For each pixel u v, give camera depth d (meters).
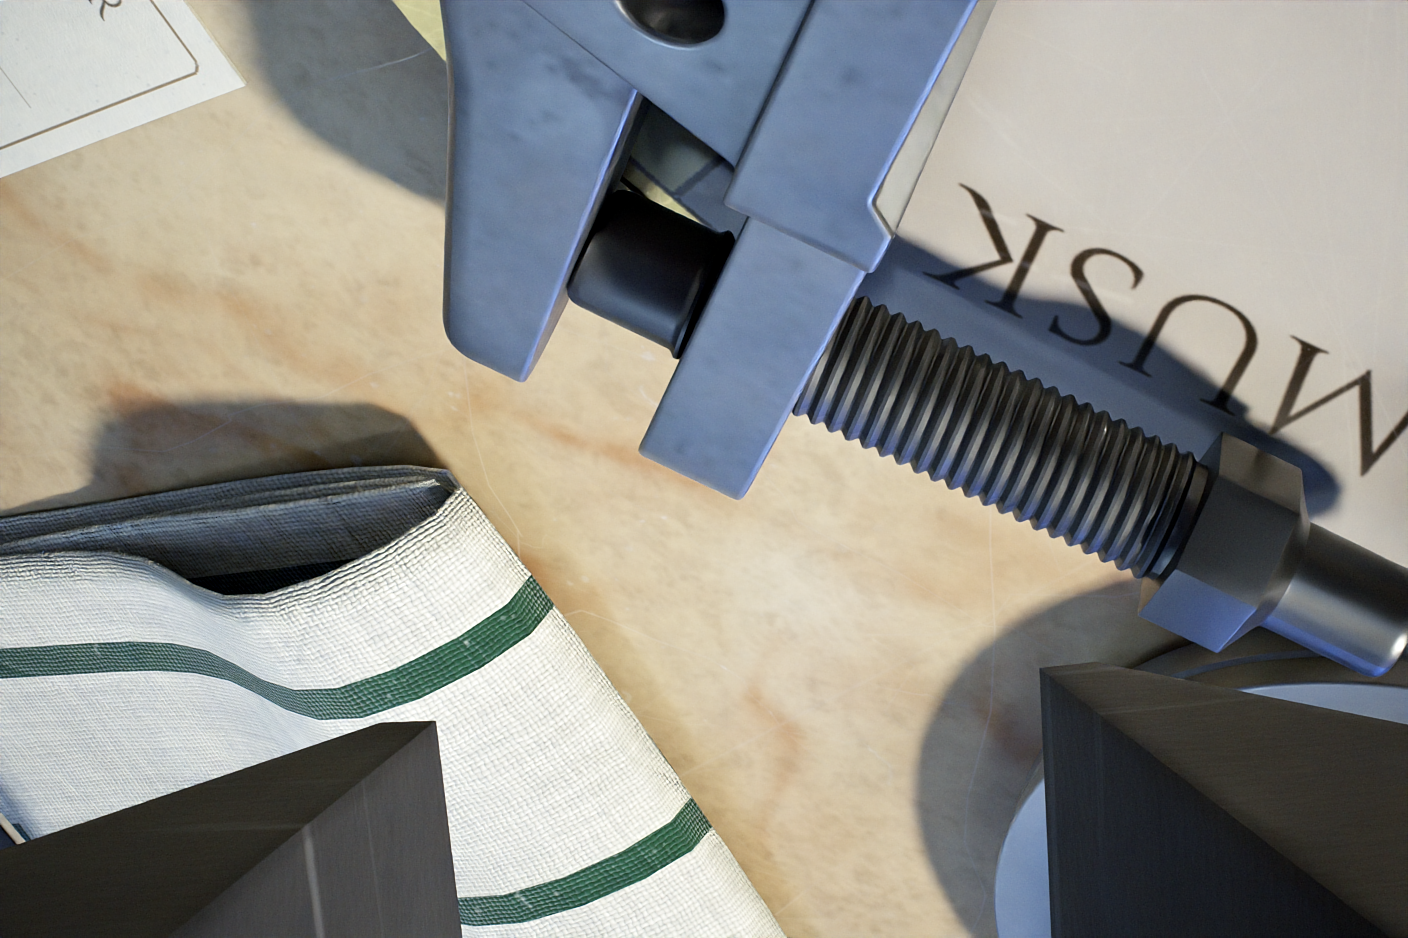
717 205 0.405
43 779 0.542
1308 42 0.357
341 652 0.460
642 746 0.476
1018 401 0.385
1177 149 0.374
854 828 0.484
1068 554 0.428
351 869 0.072
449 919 0.082
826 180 0.321
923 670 0.454
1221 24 0.359
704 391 0.378
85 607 0.502
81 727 0.527
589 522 0.456
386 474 0.459
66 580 0.498
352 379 0.452
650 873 0.487
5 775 0.546
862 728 0.467
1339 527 0.406
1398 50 0.353
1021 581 0.434
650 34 0.324
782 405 0.374
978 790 0.468
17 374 0.477
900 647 0.452
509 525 0.462
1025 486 0.385
